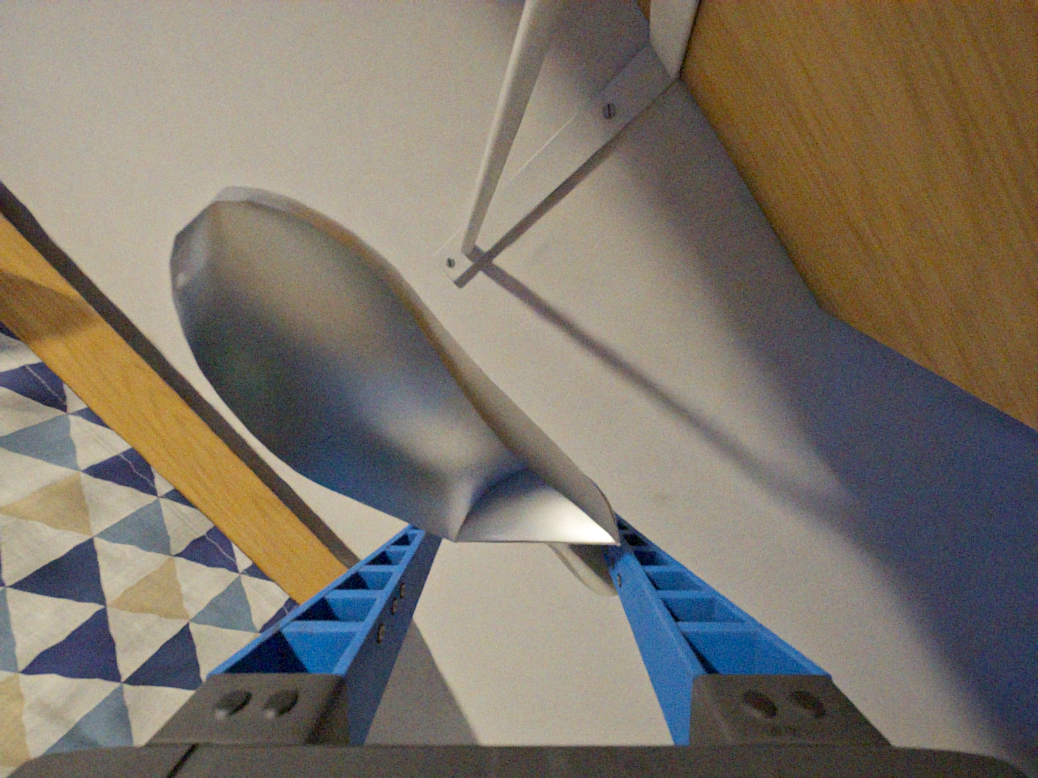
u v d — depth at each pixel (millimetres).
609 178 207
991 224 67
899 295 113
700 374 235
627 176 205
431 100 215
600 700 379
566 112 201
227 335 82
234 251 72
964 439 213
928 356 120
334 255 67
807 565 266
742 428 241
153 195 284
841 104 84
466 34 199
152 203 287
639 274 222
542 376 262
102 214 303
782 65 96
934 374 204
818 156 107
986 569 237
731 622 83
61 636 219
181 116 255
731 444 247
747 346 222
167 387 320
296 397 94
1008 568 233
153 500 277
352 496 108
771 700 63
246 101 241
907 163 77
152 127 264
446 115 216
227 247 71
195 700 63
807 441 234
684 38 136
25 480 238
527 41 90
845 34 71
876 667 284
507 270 240
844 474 236
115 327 349
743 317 217
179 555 273
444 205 235
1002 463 212
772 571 275
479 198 167
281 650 80
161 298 321
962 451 215
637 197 208
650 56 181
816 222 137
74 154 288
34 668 208
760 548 270
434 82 211
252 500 326
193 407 364
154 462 290
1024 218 60
